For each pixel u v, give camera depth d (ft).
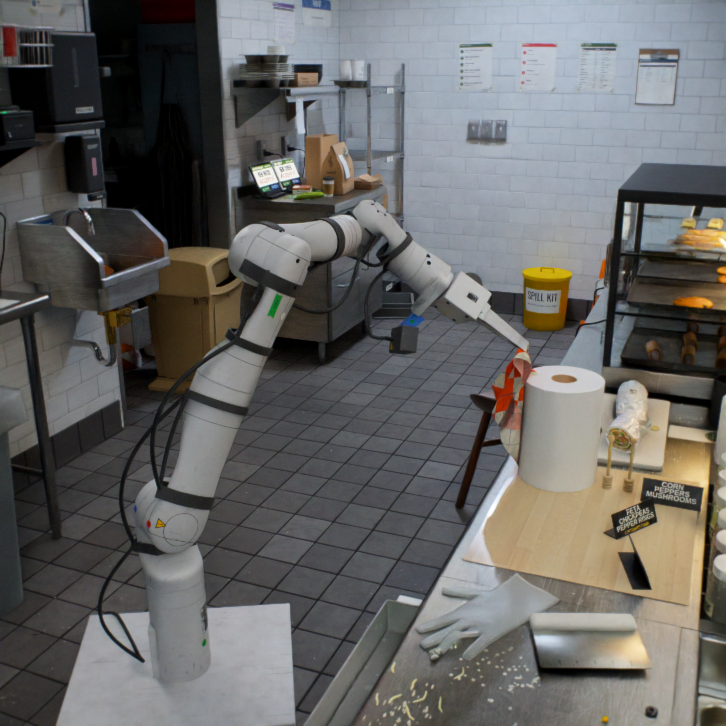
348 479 11.627
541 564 4.606
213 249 14.687
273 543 10.077
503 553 4.713
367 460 12.185
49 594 9.093
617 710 3.556
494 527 4.979
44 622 8.629
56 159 11.240
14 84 10.264
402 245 5.028
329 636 8.437
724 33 15.950
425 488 11.377
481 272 19.205
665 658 3.868
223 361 4.120
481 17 17.529
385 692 3.675
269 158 16.557
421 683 3.728
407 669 3.816
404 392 14.688
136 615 5.087
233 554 9.856
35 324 11.259
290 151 16.996
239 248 4.122
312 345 17.165
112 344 11.592
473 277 5.199
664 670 3.790
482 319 5.193
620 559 4.637
